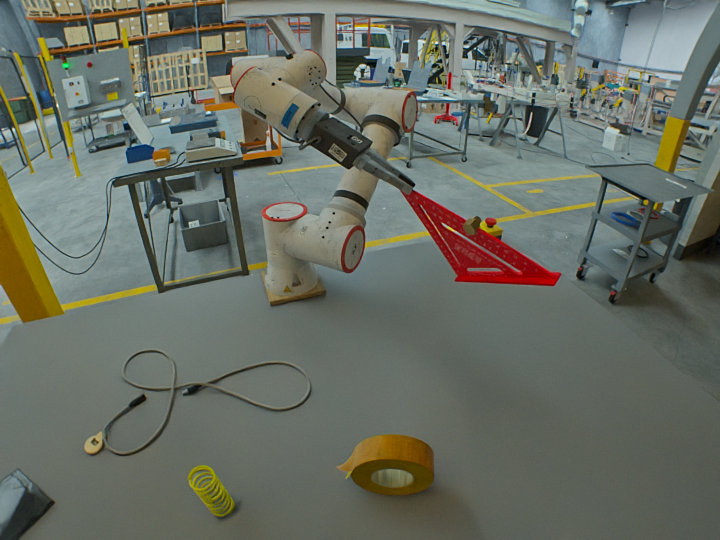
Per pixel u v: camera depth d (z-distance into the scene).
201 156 1.837
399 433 0.665
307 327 0.913
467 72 6.013
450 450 0.630
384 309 0.973
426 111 8.007
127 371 0.768
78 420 0.639
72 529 0.462
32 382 0.706
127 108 2.068
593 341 0.852
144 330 0.887
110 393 0.710
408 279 1.088
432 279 1.088
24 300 1.259
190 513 0.514
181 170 1.796
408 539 0.494
